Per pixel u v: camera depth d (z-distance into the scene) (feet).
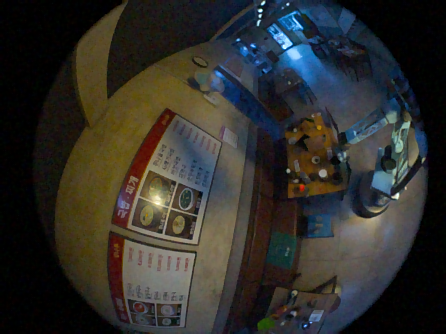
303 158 4.330
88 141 1.484
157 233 2.255
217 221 3.533
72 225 0.752
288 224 4.443
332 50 3.959
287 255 3.735
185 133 3.436
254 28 12.209
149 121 2.777
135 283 1.322
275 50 15.946
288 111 8.497
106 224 1.514
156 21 0.945
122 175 2.086
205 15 2.112
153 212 2.350
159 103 3.058
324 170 3.169
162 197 2.597
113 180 1.903
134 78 2.457
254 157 5.647
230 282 3.075
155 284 1.649
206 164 3.703
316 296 1.475
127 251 1.603
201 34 3.982
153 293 1.465
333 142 3.457
